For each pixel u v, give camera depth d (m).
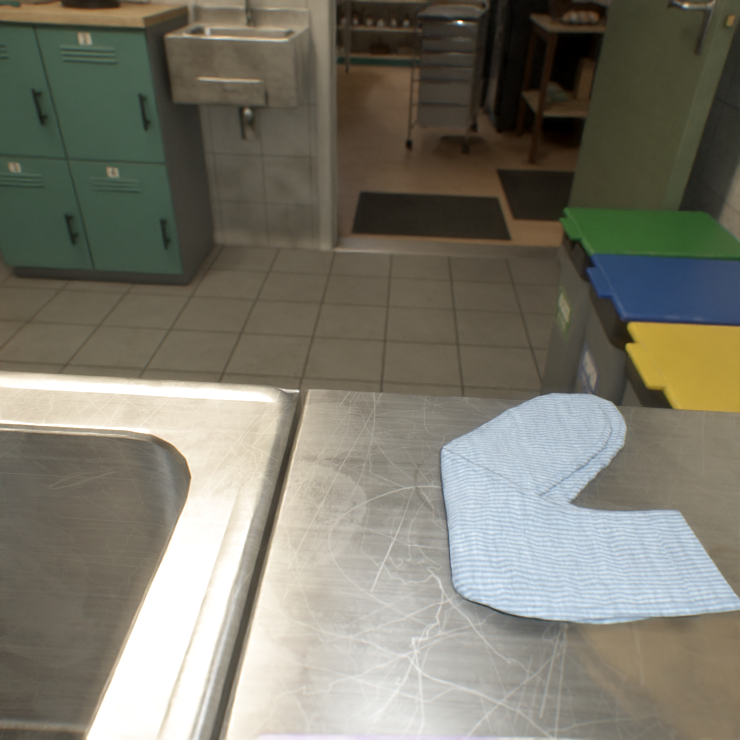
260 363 2.051
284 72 2.092
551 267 2.716
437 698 0.238
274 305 2.380
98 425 0.366
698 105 1.466
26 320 2.244
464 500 0.302
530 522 0.295
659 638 0.260
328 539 0.299
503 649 0.255
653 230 1.467
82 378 0.401
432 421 0.375
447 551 0.295
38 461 0.376
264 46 2.053
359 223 3.080
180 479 0.356
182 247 2.400
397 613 0.267
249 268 2.642
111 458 0.371
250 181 2.667
